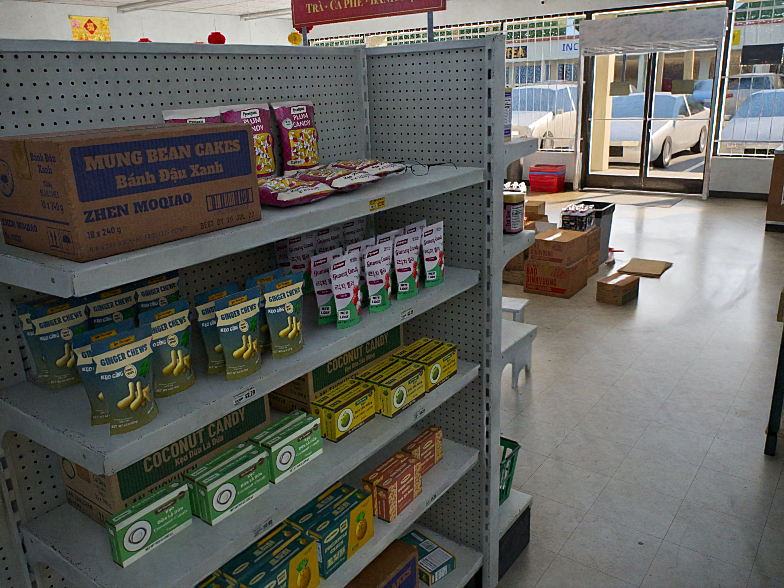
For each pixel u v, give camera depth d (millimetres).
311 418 1552
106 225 996
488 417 2099
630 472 2977
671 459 3063
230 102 1648
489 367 2044
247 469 1385
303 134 1799
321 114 1916
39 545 1320
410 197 1582
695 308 4992
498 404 2121
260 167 1679
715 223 7721
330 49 1899
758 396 3615
